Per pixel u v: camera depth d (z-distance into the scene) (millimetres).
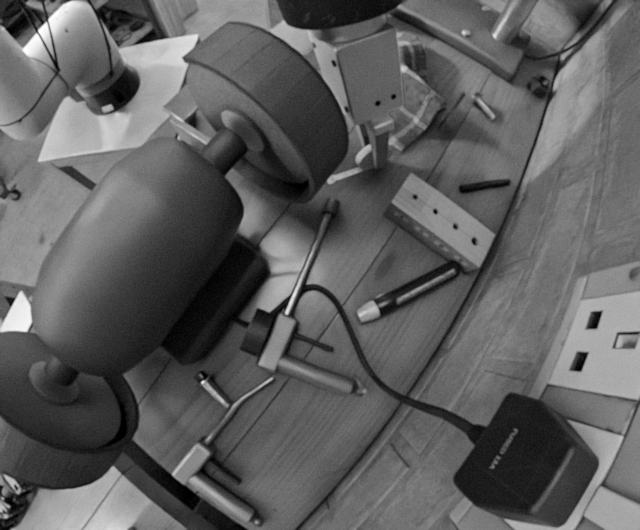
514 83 433
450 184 378
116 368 188
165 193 178
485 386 206
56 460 133
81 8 361
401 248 356
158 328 201
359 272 349
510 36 405
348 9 157
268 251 354
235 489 286
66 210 1304
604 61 258
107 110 558
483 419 180
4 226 1285
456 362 274
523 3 332
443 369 289
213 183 198
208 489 268
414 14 436
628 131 171
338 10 158
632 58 187
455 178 380
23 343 202
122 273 169
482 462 89
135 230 171
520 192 372
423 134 396
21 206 1314
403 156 387
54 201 1318
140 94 583
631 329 76
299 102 181
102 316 165
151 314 189
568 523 52
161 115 565
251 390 304
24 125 353
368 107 248
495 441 91
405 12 441
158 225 176
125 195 171
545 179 311
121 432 234
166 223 179
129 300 174
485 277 337
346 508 242
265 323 290
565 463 57
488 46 419
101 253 163
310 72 180
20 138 375
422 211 325
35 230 1278
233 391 316
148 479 309
